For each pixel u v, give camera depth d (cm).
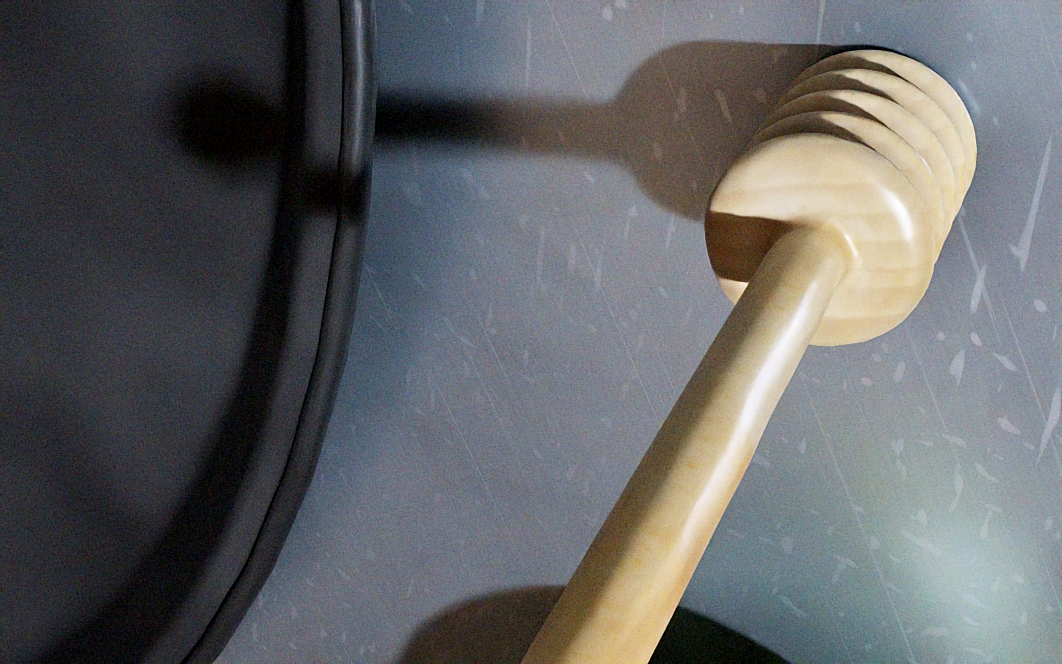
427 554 21.6
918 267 14.2
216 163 19.3
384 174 19.0
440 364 20.0
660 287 18.3
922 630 19.1
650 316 18.5
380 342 20.2
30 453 22.9
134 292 20.7
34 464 23.0
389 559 21.9
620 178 17.9
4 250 21.3
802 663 20.0
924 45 15.9
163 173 19.7
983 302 16.9
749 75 16.7
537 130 18.0
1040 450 17.5
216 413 21.1
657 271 18.2
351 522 21.8
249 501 19.5
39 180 20.5
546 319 19.1
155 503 22.4
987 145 16.1
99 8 18.9
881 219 14.1
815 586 19.4
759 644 20.1
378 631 22.6
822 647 19.8
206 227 19.8
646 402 19.1
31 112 20.0
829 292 13.7
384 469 21.1
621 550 10.2
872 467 18.4
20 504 23.5
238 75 18.6
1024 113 15.9
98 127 19.7
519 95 17.9
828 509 18.8
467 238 19.0
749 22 16.5
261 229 19.5
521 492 20.5
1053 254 16.4
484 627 21.8
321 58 16.2
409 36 18.0
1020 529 18.0
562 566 20.8
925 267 14.2
